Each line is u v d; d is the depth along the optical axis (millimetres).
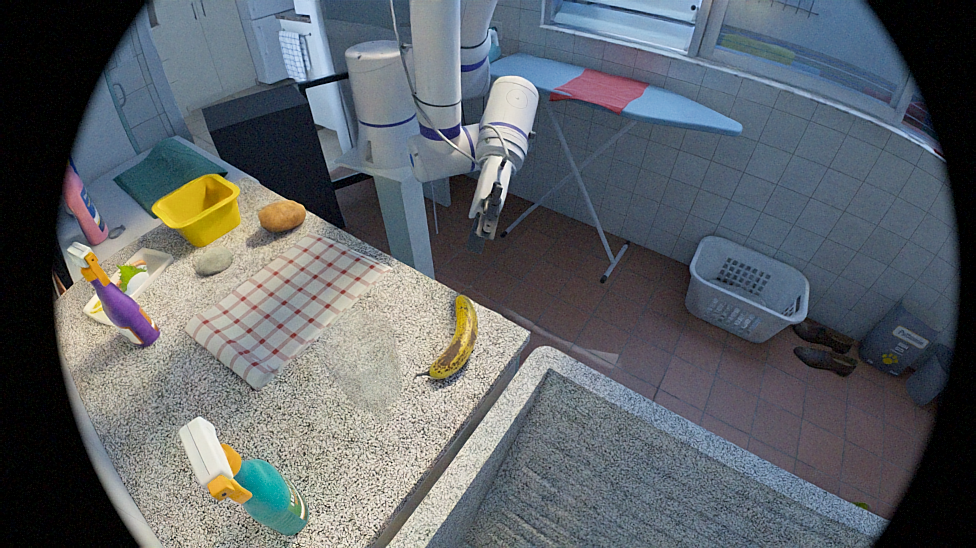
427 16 608
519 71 1694
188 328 660
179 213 851
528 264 2111
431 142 790
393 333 689
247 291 735
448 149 805
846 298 1734
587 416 637
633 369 1679
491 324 711
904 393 1591
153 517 447
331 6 2004
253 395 593
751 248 1885
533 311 1884
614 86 1614
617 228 2272
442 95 715
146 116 1594
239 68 3649
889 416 1513
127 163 1168
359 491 506
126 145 1209
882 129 1275
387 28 1880
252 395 593
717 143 1690
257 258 808
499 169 700
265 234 863
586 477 633
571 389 658
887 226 1453
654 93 1586
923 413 1506
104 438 511
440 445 557
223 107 1705
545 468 651
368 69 883
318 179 1983
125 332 602
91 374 586
